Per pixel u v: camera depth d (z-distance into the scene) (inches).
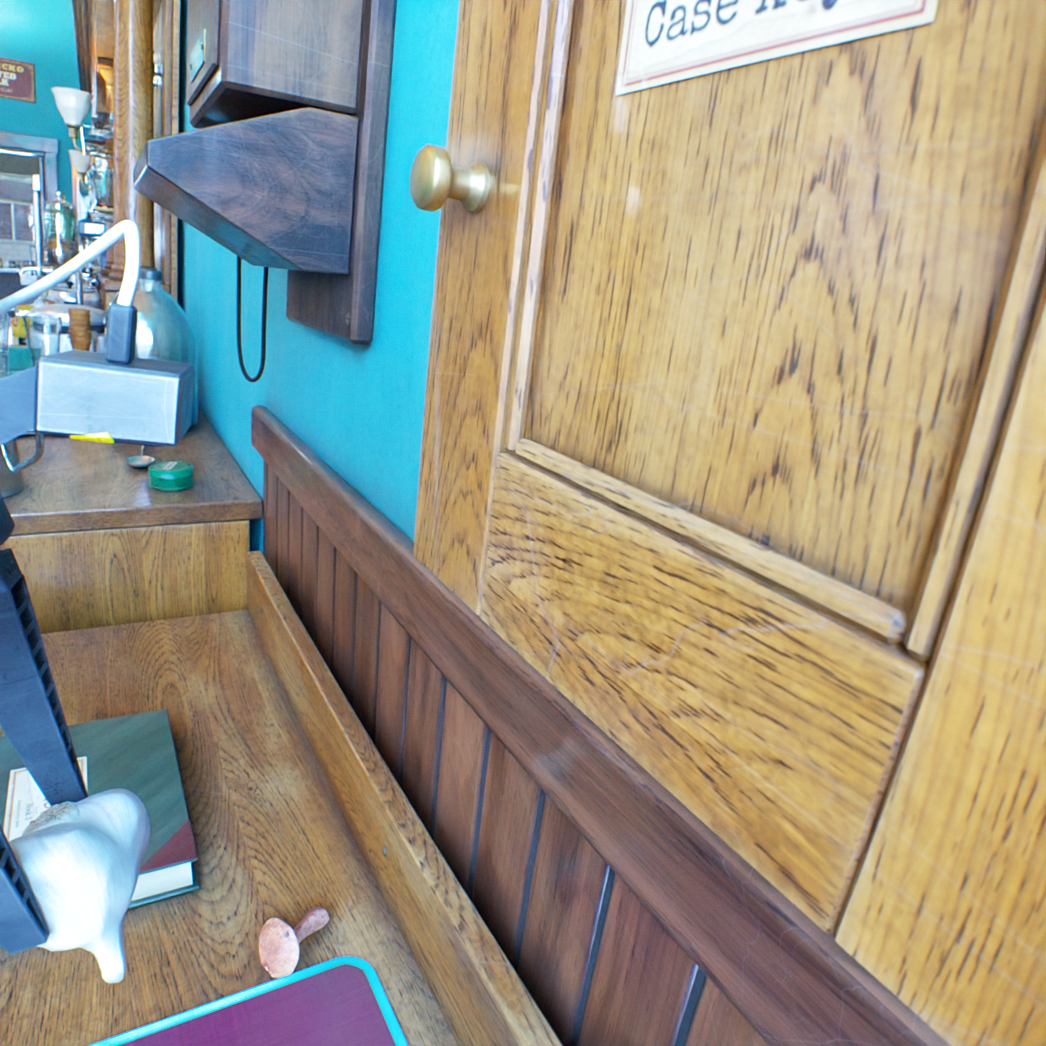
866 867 4.95
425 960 18.56
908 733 4.68
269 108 21.20
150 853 20.09
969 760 4.29
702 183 6.33
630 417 7.44
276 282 34.70
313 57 19.77
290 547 34.35
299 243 21.30
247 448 43.54
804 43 5.26
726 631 6.06
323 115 20.44
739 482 6.23
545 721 13.82
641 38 6.83
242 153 19.65
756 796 5.85
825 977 8.42
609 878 13.58
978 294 4.36
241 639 35.35
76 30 148.21
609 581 7.44
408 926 19.51
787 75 5.45
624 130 7.19
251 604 37.01
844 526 5.34
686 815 10.72
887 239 4.86
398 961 19.27
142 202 66.33
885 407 4.99
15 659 10.32
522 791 16.24
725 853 10.02
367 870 22.33
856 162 5.01
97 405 7.99
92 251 8.60
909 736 4.65
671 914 10.90
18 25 226.24
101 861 9.43
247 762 26.57
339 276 23.33
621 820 11.90
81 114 102.54
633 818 11.62
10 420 7.95
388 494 22.75
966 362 4.46
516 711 14.78
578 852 14.35
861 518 5.21
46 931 8.88
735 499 6.28
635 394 7.35
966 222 4.38
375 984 18.38
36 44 230.59
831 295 5.30
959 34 4.29
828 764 5.22
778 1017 9.09
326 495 25.84
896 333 4.87
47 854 9.04
